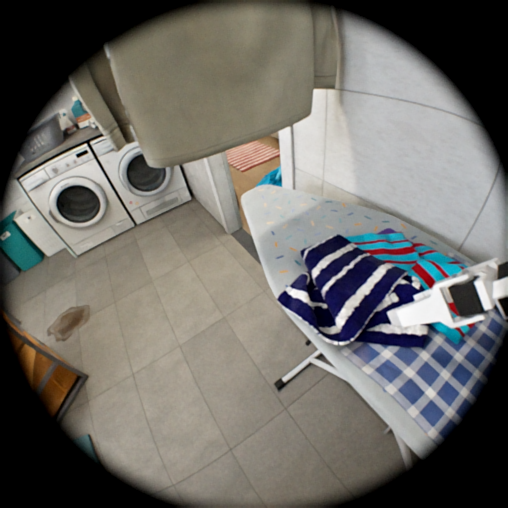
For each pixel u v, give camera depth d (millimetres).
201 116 367
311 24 345
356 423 911
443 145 362
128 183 1882
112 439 960
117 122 317
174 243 1924
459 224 405
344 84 461
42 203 1593
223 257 1727
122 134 330
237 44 324
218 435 951
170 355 1247
